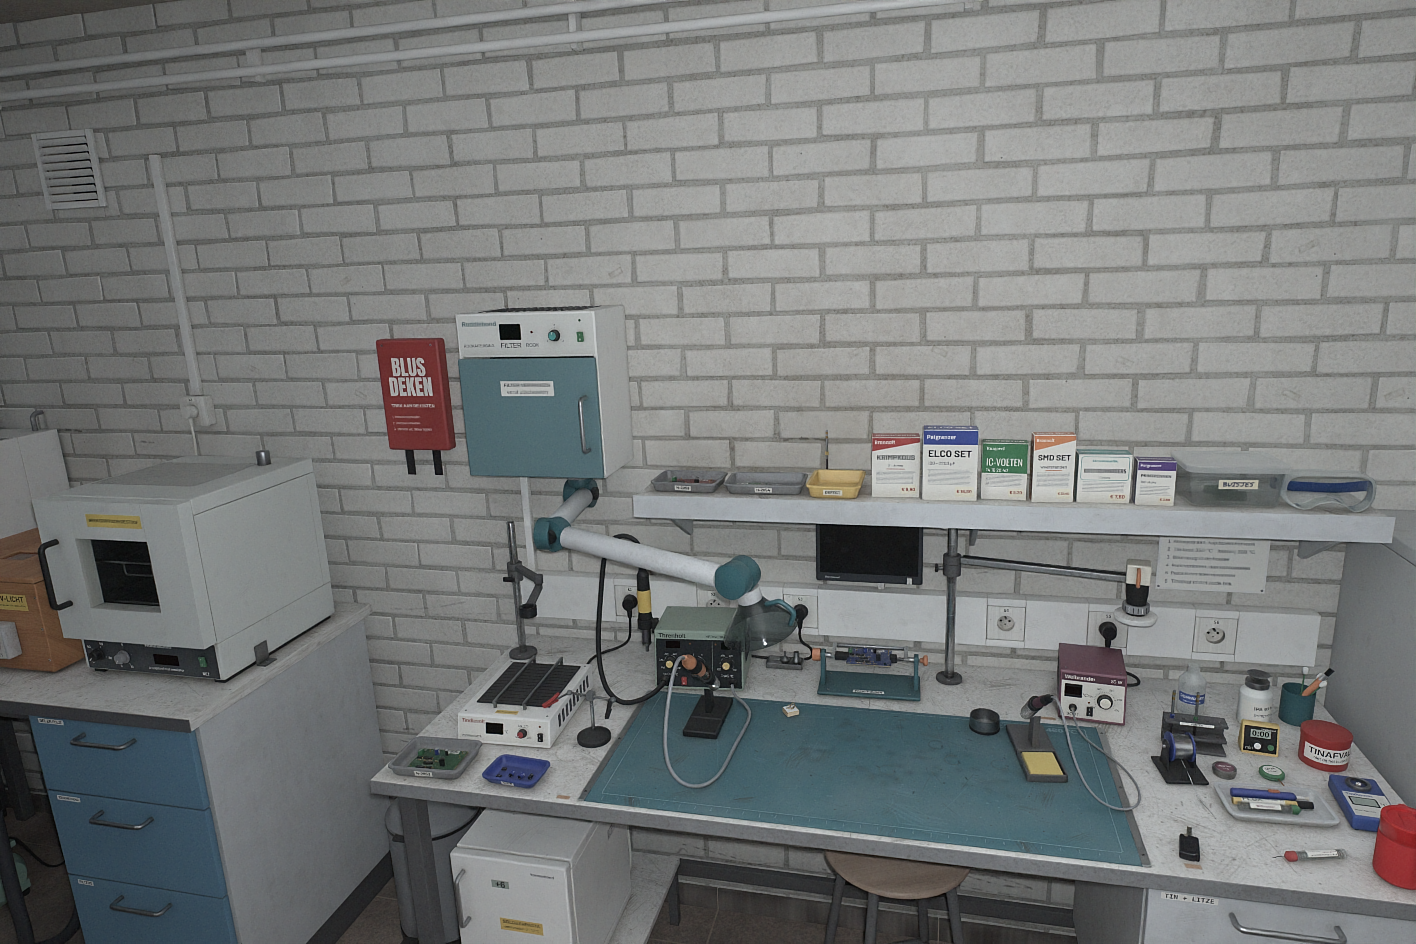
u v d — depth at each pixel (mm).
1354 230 1723
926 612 2071
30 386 2606
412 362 2232
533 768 1749
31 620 2096
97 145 2349
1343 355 1778
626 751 1800
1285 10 1665
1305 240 1747
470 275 2187
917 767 1705
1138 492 1745
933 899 2229
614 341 2044
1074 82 1777
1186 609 1929
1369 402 1790
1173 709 1729
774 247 1997
